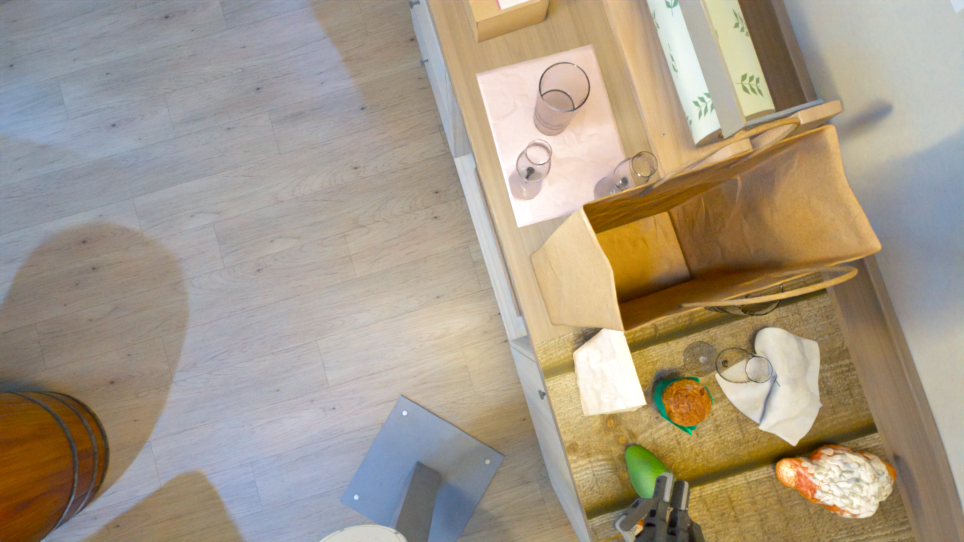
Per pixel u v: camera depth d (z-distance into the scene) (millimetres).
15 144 1647
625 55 711
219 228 1622
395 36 1671
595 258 410
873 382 676
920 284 584
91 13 1681
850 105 607
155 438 1571
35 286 1610
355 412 1574
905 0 507
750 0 696
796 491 675
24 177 1639
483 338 1591
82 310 1604
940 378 594
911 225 574
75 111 1655
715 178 507
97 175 1638
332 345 1591
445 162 1636
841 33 592
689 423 609
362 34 1672
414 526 1110
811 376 664
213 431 1572
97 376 1587
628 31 714
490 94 723
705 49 545
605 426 683
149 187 1634
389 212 1624
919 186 552
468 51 728
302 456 1564
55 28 1678
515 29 726
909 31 513
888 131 569
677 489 555
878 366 660
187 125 1650
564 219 708
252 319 1599
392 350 1589
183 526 1549
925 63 507
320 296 1604
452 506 1538
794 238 466
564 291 579
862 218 386
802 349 662
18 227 1626
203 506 1554
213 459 1565
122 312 1602
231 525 1549
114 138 1648
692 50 587
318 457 1564
